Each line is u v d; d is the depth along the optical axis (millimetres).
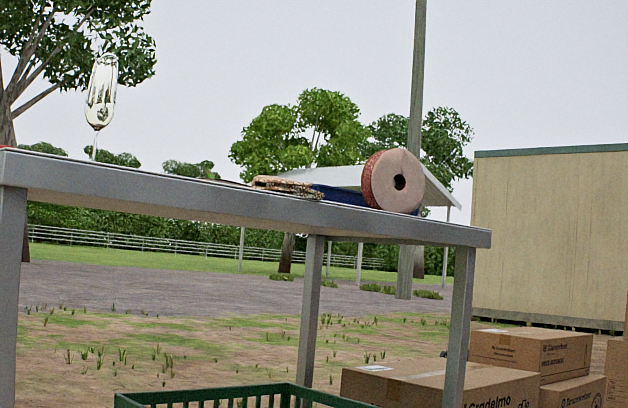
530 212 9252
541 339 2040
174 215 1429
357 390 1829
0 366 744
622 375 2749
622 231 8158
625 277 8049
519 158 9479
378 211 1190
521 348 2093
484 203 9854
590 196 8568
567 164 8881
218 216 1312
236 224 1620
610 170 8376
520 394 1848
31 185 748
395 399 1726
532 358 2054
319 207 1085
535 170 9259
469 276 1465
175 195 893
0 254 749
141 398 1347
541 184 9164
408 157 1336
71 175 785
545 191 9104
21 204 769
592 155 8601
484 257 9747
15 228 764
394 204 1316
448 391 1451
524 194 9357
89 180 802
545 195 9098
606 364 2818
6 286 754
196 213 1270
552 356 2087
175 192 893
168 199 885
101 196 815
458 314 1460
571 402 2018
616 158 8323
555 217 8942
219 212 945
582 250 8573
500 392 1759
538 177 9211
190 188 910
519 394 1843
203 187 925
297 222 1051
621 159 8266
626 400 2713
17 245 765
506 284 9411
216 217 1358
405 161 1332
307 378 1805
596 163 8544
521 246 9301
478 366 2045
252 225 1599
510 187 9545
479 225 9878
